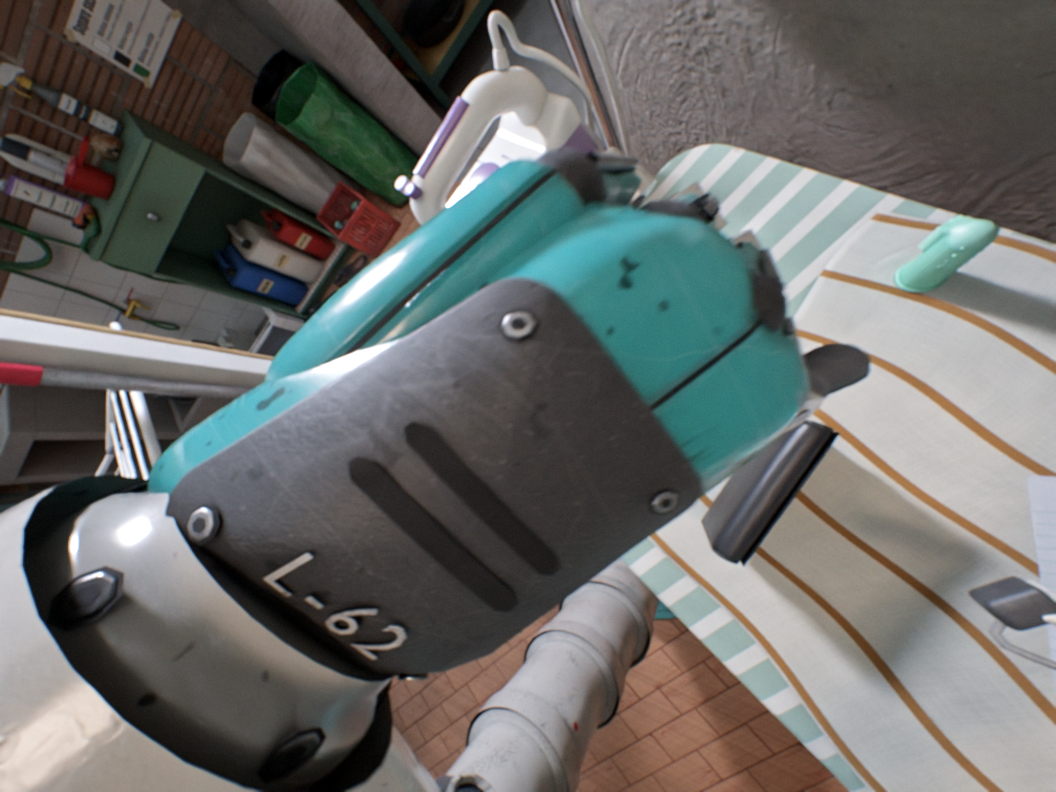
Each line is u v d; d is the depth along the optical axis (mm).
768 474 196
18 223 1421
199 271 1720
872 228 241
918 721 204
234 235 1681
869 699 214
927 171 280
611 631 522
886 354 231
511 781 304
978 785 191
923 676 206
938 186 285
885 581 218
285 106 1402
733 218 285
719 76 322
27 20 1138
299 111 1446
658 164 504
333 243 1900
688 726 971
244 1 1176
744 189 284
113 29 1236
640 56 357
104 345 404
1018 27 187
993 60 203
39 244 1443
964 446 210
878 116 267
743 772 904
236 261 1738
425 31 1600
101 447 2069
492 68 1633
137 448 510
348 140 1412
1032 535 194
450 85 1756
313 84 1386
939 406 217
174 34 1318
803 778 850
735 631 252
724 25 280
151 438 442
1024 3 179
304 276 1897
